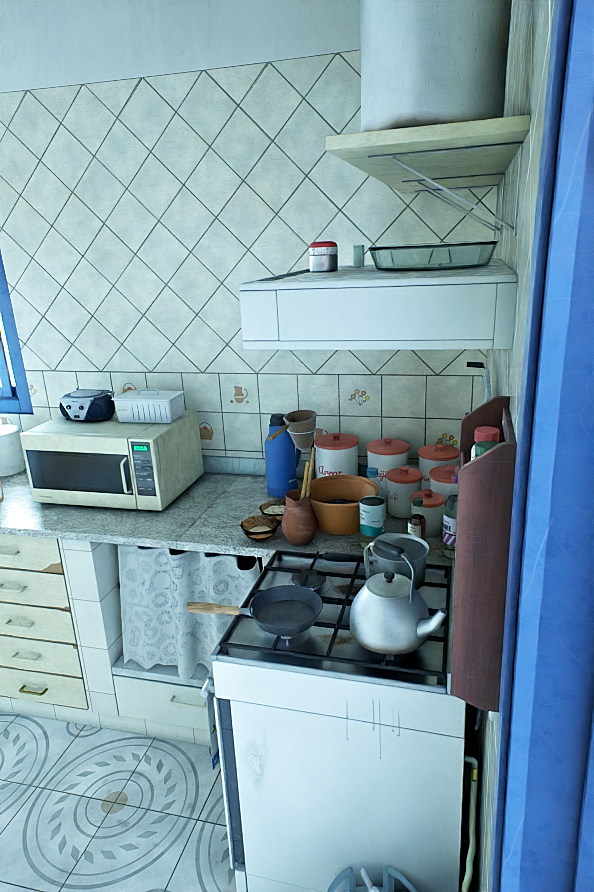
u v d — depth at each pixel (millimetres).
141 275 2354
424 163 1195
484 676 885
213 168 2154
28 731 2408
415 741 1341
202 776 2162
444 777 1352
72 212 2344
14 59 2218
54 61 2183
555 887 827
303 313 1040
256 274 2236
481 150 1053
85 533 2047
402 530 1958
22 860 1913
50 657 2307
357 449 2225
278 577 1747
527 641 722
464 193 1975
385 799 1416
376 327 1016
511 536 738
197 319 2353
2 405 2743
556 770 769
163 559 2088
